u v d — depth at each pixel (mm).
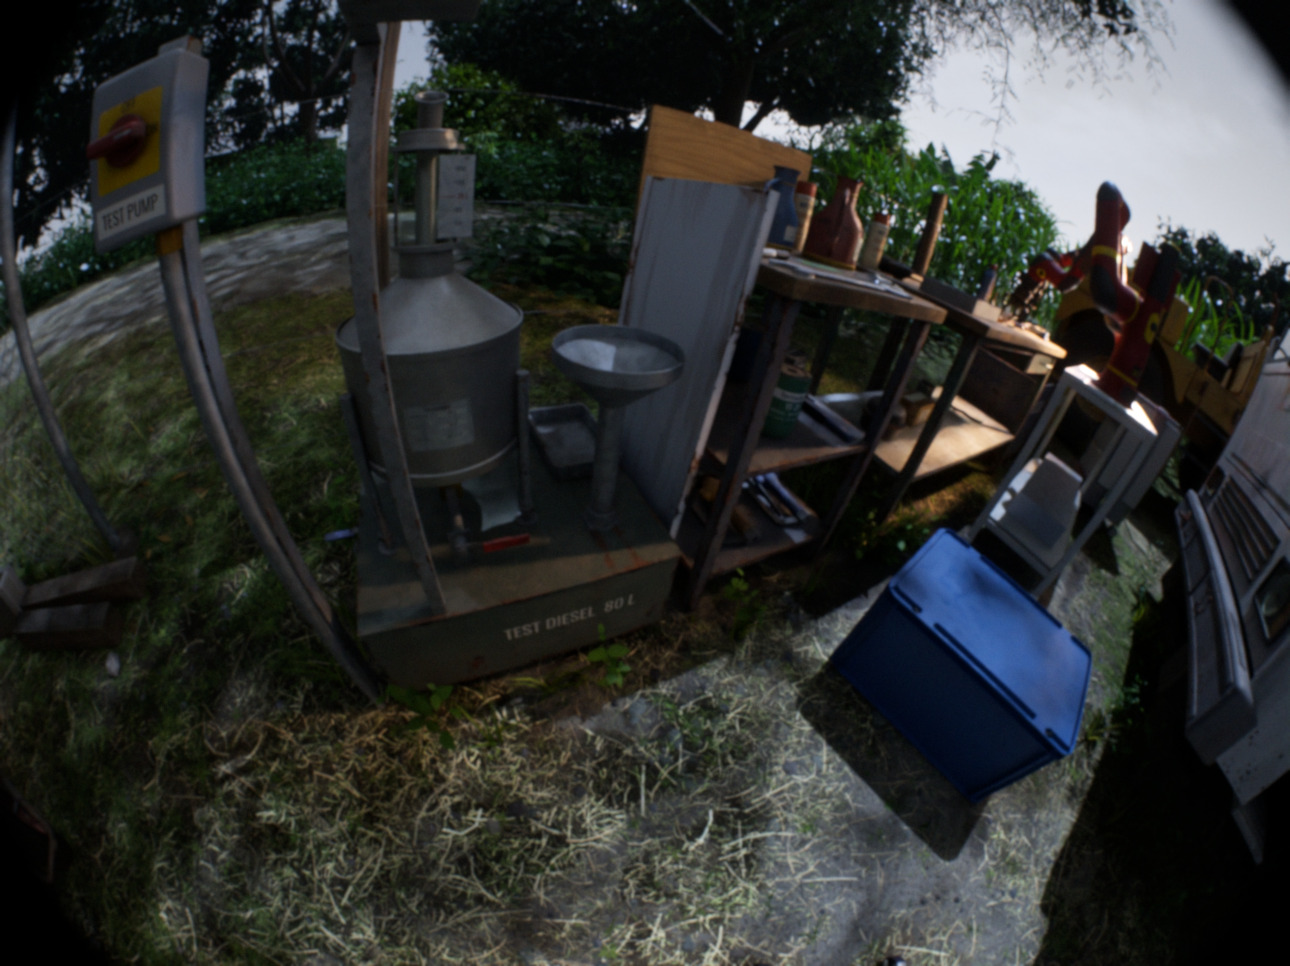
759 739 829
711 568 999
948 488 1848
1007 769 609
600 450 763
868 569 1318
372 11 136
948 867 553
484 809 621
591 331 738
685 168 899
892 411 983
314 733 626
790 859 608
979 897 471
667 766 760
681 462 897
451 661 727
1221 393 1403
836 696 932
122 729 364
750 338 1106
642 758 768
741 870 590
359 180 268
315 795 526
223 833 361
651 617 969
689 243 765
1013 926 379
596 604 827
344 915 359
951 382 1075
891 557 1324
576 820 641
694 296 779
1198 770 466
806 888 555
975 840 594
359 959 298
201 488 1031
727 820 673
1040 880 455
